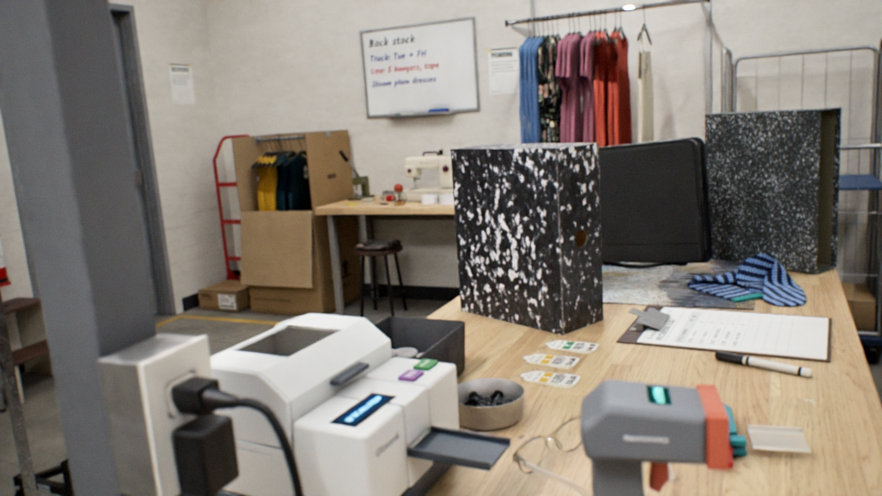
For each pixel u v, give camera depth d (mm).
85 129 545
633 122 4283
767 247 1648
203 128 5405
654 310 1334
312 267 4782
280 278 4813
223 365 730
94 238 553
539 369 1123
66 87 530
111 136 566
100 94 557
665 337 1219
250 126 5454
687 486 760
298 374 730
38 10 515
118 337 575
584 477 792
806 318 1266
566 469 812
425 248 5031
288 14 5127
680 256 1628
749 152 1647
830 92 3832
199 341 588
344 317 881
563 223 1248
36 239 564
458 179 1417
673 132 4200
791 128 1557
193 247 5329
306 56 5132
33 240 566
